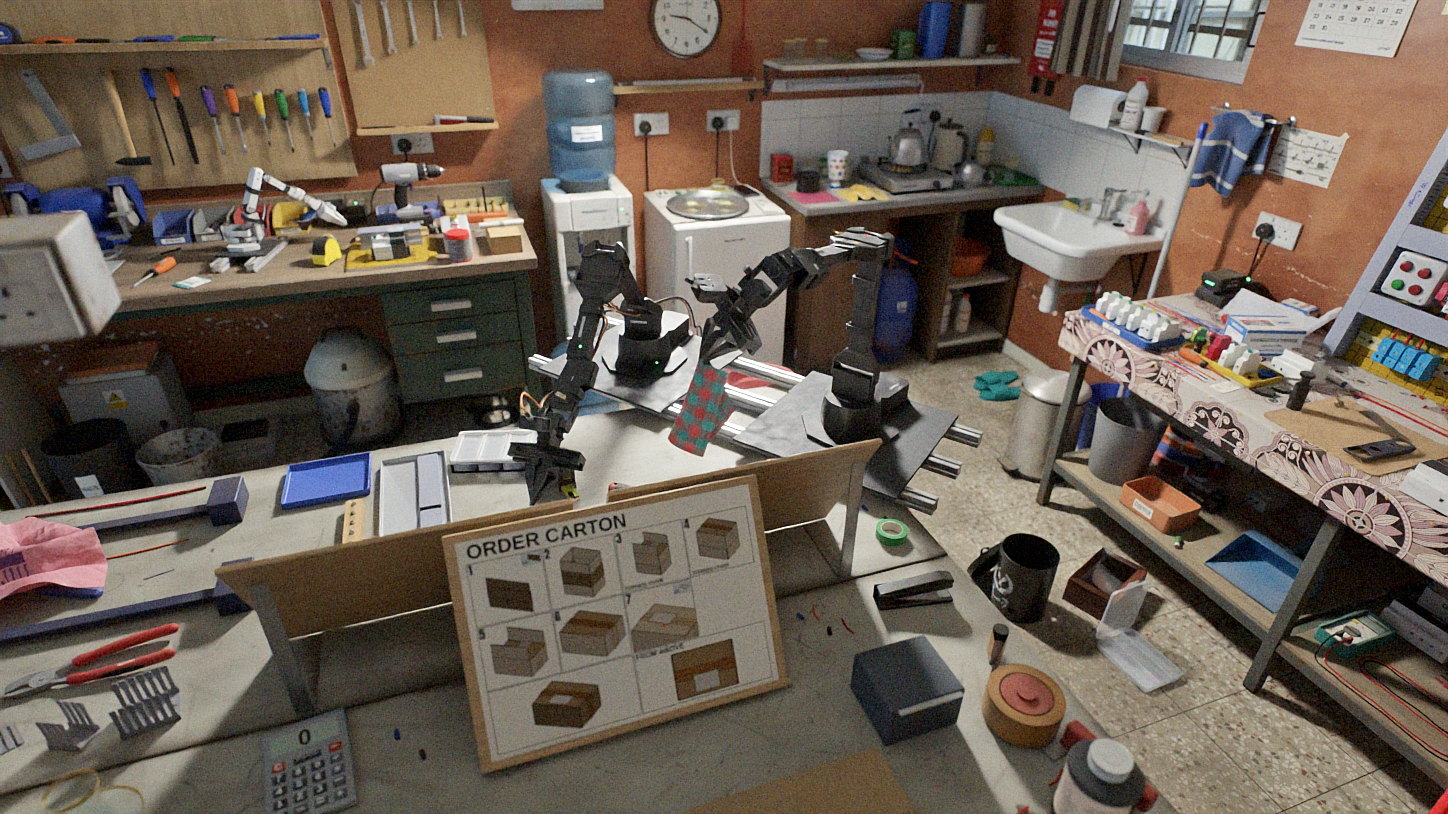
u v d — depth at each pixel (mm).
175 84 2645
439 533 1078
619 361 2006
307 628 1240
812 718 1150
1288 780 1984
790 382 1980
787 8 3285
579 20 3038
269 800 1012
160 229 2794
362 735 1111
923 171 3484
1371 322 2257
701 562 1158
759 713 1156
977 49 3488
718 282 1270
